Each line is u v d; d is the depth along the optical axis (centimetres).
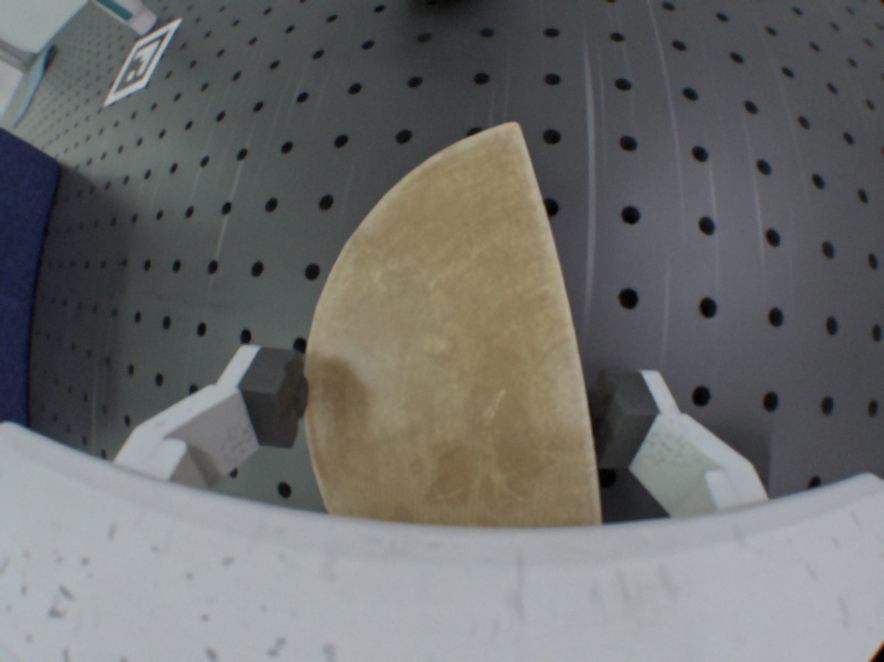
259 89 16.1
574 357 8.3
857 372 8.1
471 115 12.9
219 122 16.5
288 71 15.7
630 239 11.0
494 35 13.1
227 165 15.8
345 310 10.2
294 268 14.0
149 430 6.5
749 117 10.1
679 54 11.1
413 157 13.3
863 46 8.1
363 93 14.3
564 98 12.1
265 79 16.1
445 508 8.6
